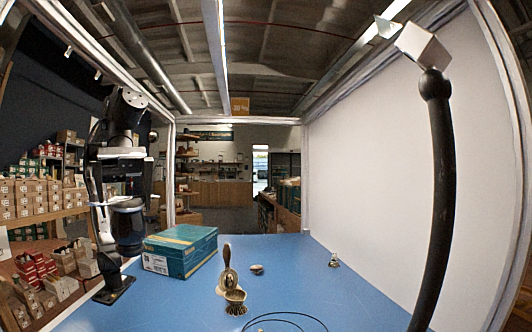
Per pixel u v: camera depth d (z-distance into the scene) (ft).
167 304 1.421
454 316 0.695
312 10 10.622
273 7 9.826
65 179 5.186
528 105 0.322
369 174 2.001
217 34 1.443
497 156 0.610
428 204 1.177
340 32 12.647
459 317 0.651
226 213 19.831
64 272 4.167
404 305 1.216
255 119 3.962
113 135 1.094
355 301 1.505
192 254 2.128
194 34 12.818
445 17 0.742
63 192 3.798
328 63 16.566
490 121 0.641
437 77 0.316
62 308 2.585
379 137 1.815
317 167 3.568
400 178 1.515
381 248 1.700
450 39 0.801
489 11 0.363
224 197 22.661
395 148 1.580
